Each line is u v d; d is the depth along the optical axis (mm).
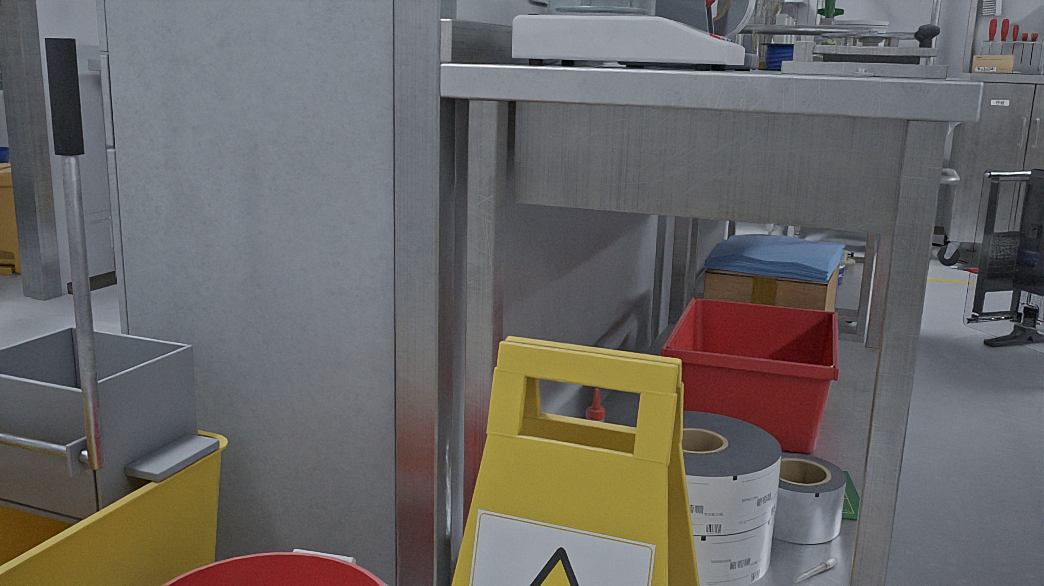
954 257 4252
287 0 1172
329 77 1175
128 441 1159
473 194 1147
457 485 1298
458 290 1227
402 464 1238
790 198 1059
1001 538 1784
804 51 1117
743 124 1060
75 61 977
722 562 1199
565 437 931
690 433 1317
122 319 1386
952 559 1702
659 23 1057
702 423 1342
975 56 4148
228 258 1290
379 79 1151
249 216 1263
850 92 947
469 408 1214
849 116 955
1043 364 2867
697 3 1311
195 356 1349
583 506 854
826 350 1875
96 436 1072
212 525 1277
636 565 835
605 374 853
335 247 1226
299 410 1304
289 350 1288
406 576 1276
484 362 1191
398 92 1124
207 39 1226
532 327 1523
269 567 1153
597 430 913
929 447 2209
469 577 888
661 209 1114
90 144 3379
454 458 1277
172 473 1164
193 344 1345
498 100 1110
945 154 5040
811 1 5111
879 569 1069
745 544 1205
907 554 1716
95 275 3471
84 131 3346
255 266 1277
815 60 1064
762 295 2023
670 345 1698
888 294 1002
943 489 1988
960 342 3077
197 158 1273
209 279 1310
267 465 1345
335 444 1295
